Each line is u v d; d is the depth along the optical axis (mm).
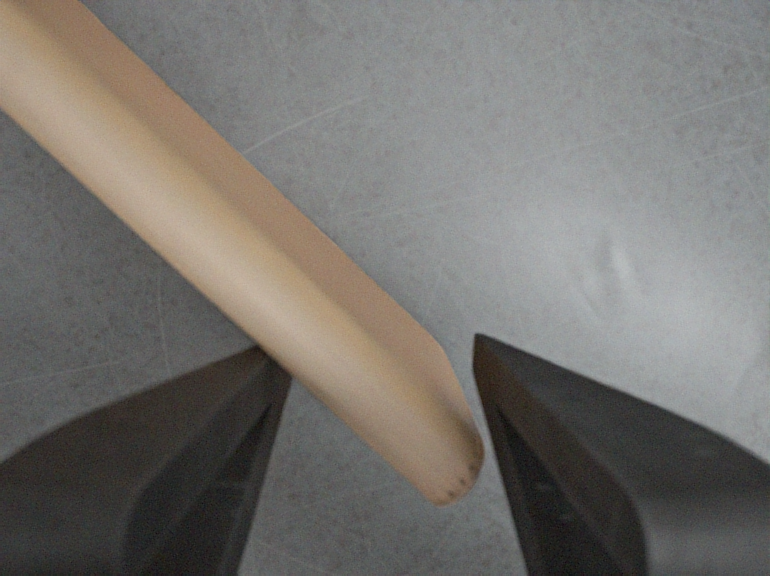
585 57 205
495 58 204
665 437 86
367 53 204
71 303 213
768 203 211
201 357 216
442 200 210
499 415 126
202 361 216
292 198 209
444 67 205
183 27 203
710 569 68
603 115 207
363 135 207
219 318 214
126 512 70
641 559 70
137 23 202
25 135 206
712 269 213
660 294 214
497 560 226
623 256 213
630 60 205
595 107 206
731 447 82
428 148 208
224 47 203
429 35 203
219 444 98
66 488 72
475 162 208
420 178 209
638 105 207
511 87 206
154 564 104
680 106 207
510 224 211
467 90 206
